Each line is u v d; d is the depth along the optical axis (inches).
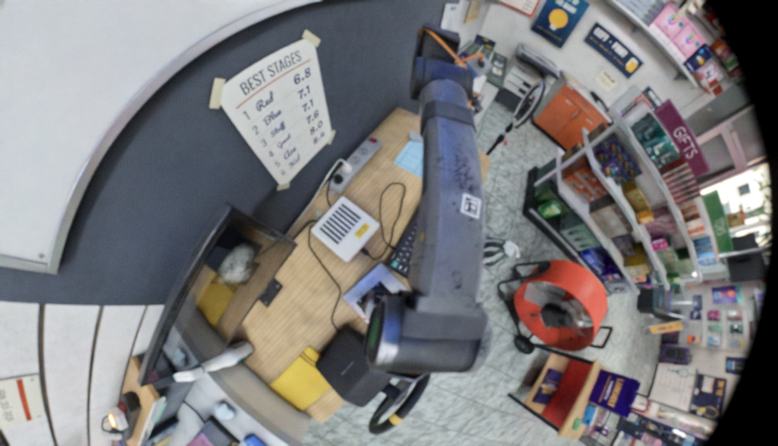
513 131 63.29
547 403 18.72
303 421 13.60
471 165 4.53
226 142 9.42
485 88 37.43
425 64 5.51
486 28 48.09
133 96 3.02
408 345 3.55
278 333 19.10
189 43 3.59
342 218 21.23
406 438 29.36
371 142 25.42
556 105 45.09
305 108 13.33
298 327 19.32
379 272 20.53
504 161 57.65
